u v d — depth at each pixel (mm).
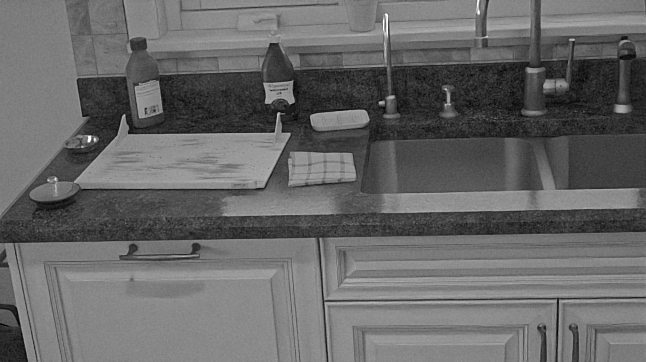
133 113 2535
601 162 2444
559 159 2446
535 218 1959
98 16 2563
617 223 1940
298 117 2547
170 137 2456
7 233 2078
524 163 2439
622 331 2072
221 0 2605
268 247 2070
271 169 2227
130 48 2496
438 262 2043
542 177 2212
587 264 2013
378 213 2004
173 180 2179
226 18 2609
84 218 2076
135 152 2378
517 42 2479
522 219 1961
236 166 2256
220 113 2615
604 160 2441
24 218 2096
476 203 2015
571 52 2397
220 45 2525
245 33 2563
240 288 2109
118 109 2641
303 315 2120
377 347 2131
